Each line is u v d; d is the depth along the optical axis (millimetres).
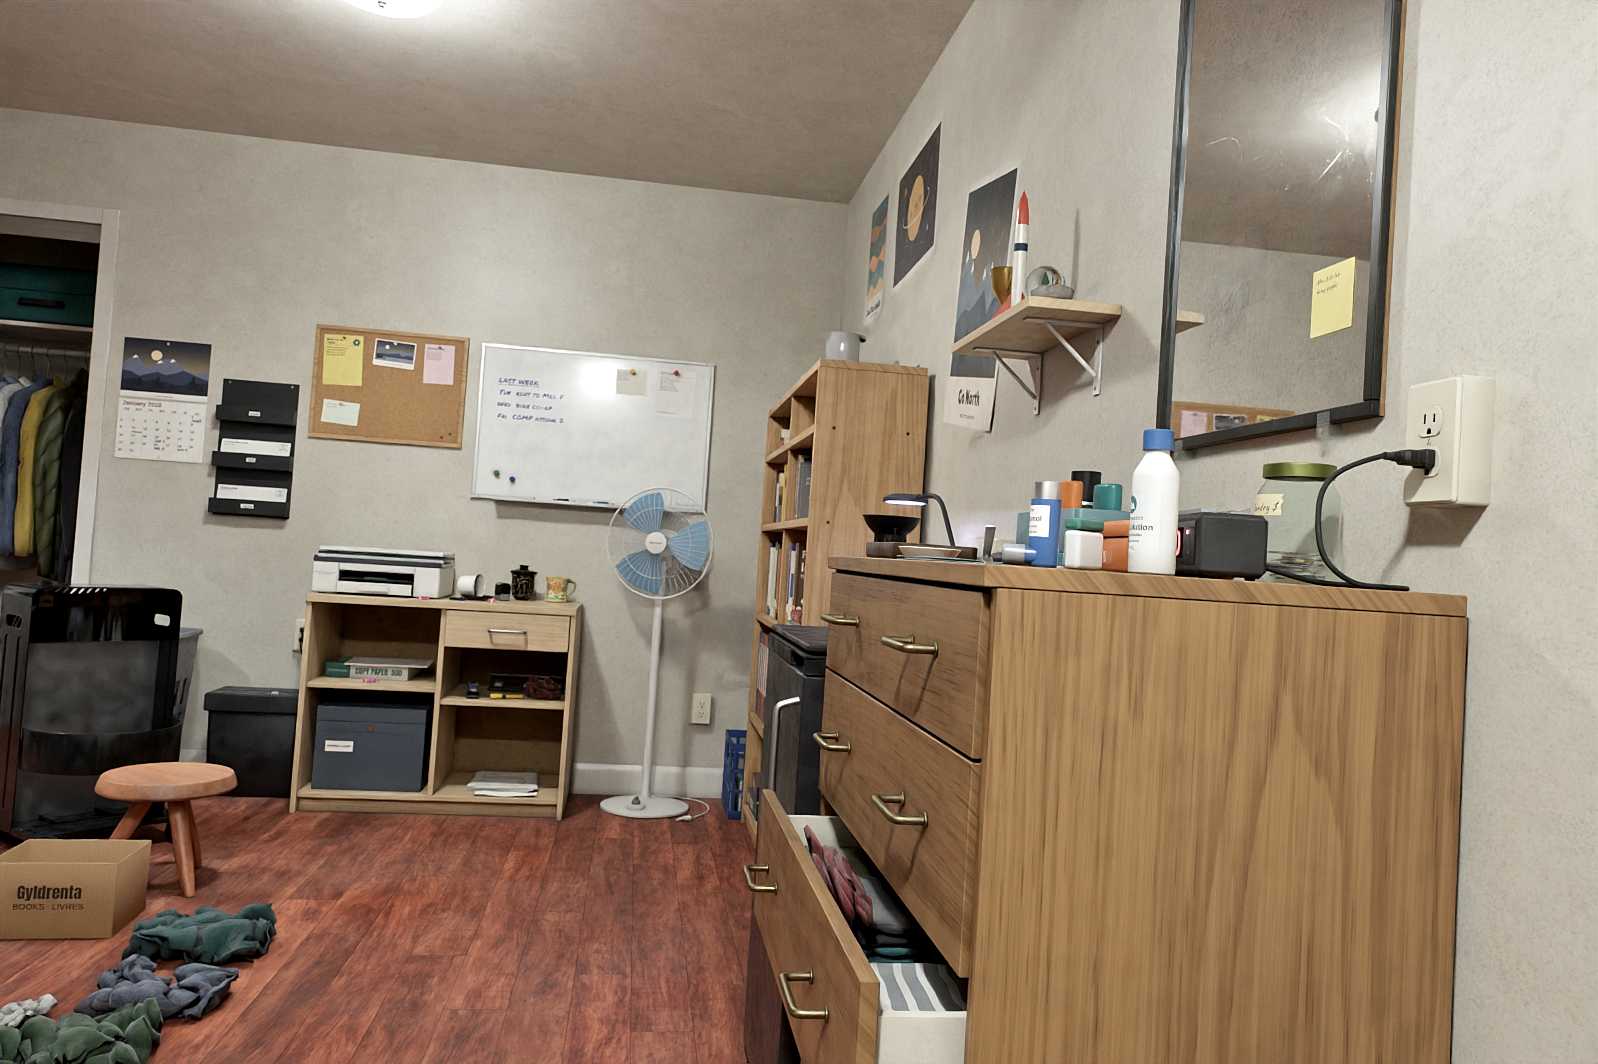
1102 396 1928
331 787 3950
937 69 3285
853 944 1052
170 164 4297
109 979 2298
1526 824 971
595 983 2550
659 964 2689
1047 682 974
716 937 2901
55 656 3419
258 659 4302
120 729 3572
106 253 4247
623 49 3356
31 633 3482
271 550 4317
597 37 3288
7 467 4382
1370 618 1018
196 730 4265
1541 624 969
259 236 4337
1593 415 932
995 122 2669
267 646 4307
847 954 1026
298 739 3886
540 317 4482
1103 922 976
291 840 3545
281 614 4317
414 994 2429
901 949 1254
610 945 2795
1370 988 1010
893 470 3036
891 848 1242
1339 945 1007
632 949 2777
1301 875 1003
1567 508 951
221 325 4310
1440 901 1022
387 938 2749
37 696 3384
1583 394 943
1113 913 977
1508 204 1041
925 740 1133
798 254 4637
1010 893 965
